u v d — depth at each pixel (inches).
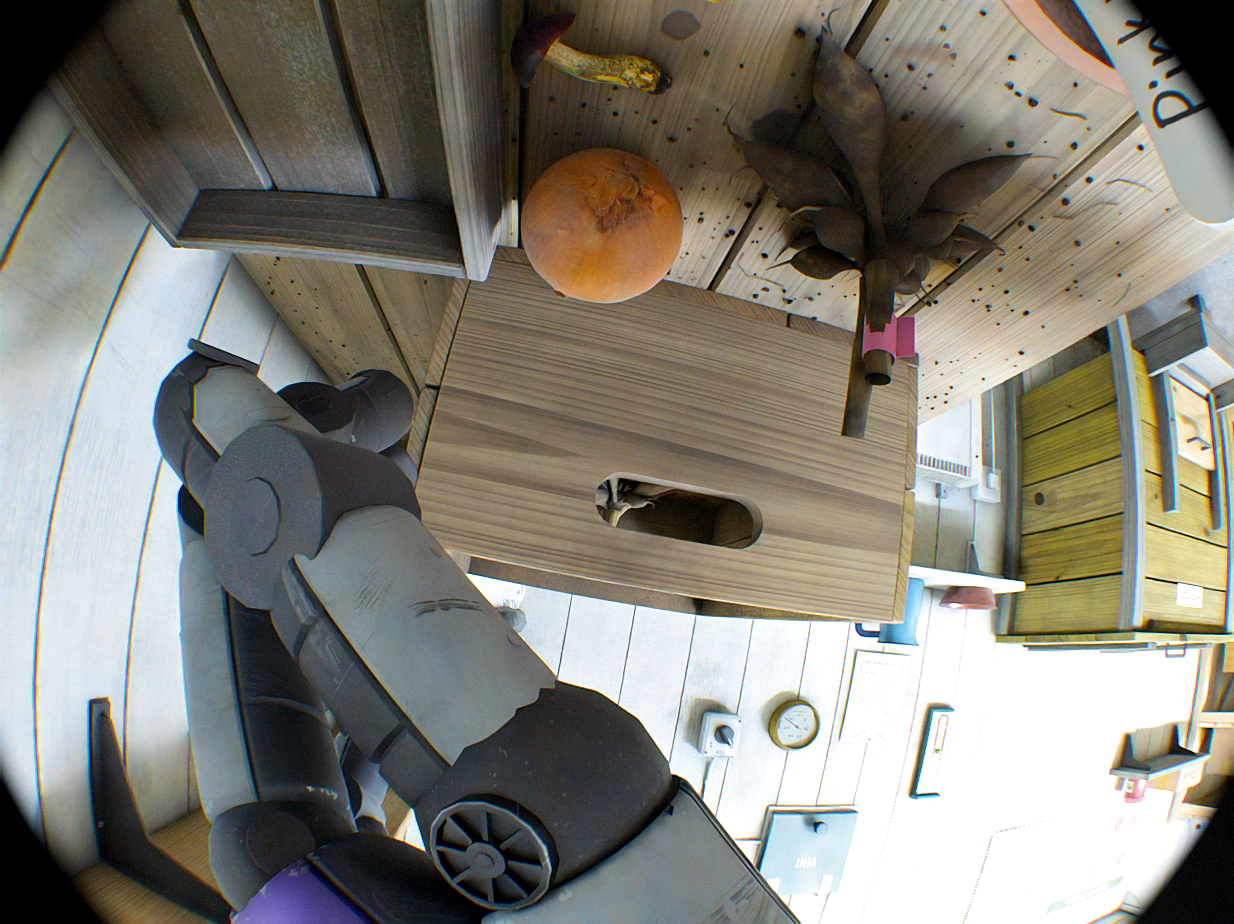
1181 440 38.99
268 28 7.32
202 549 4.25
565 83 9.30
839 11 6.68
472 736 2.94
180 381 3.89
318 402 6.29
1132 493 37.66
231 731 3.23
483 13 6.88
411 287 17.87
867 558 14.68
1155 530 37.39
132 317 12.51
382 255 12.32
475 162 9.30
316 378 27.60
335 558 3.26
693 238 13.45
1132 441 38.39
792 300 15.16
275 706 3.52
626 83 8.39
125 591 13.88
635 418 14.51
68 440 10.70
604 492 26.58
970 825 48.33
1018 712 51.61
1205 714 52.01
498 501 13.63
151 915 9.28
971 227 10.55
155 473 15.19
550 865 2.48
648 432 14.48
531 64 7.47
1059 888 47.35
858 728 49.02
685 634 49.24
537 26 7.23
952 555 54.03
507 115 10.27
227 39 7.39
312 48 7.97
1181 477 39.32
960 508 55.21
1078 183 8.13
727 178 11.19
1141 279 9.71
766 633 50.13
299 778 3.23
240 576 3.37
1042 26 3.03
